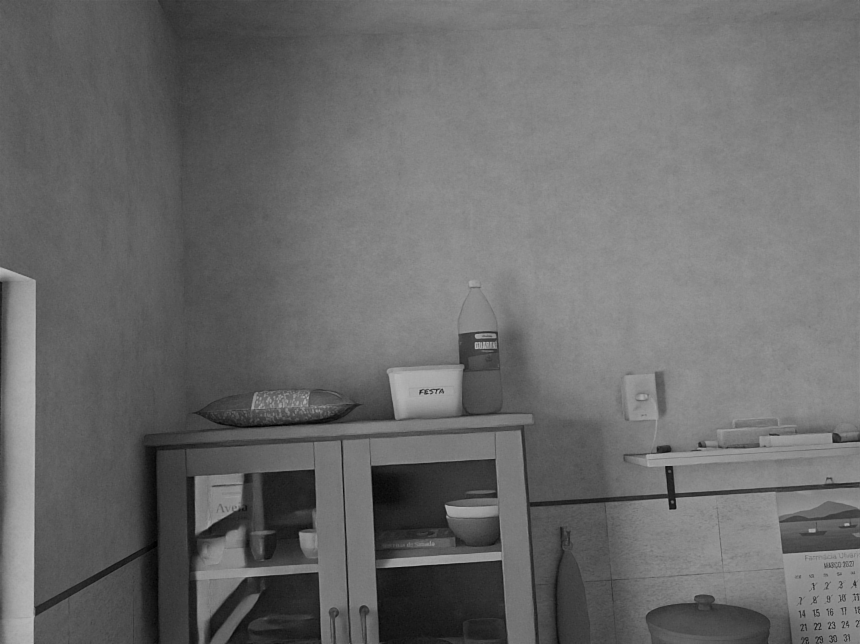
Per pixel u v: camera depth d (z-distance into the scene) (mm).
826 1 2050
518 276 2023
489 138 2067
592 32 2118
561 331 2009
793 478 1988
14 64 1109
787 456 1803
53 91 1238
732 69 2122
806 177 2092
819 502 1975
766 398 2011
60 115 1261
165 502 1538
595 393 1993
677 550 1952
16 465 1108
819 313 2046
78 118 1336
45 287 1174
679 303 2033
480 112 2075
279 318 1982
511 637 1535
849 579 1954
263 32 2049
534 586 1570
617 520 1955
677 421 1993
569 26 2109
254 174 2026
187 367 1956
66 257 1257
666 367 2010
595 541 1946
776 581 1953
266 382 1960
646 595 1935
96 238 1392
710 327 2028
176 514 1536
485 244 2030
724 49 2128
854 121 2119
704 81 2114
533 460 1964
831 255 2067
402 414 1625
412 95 2072
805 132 2108
